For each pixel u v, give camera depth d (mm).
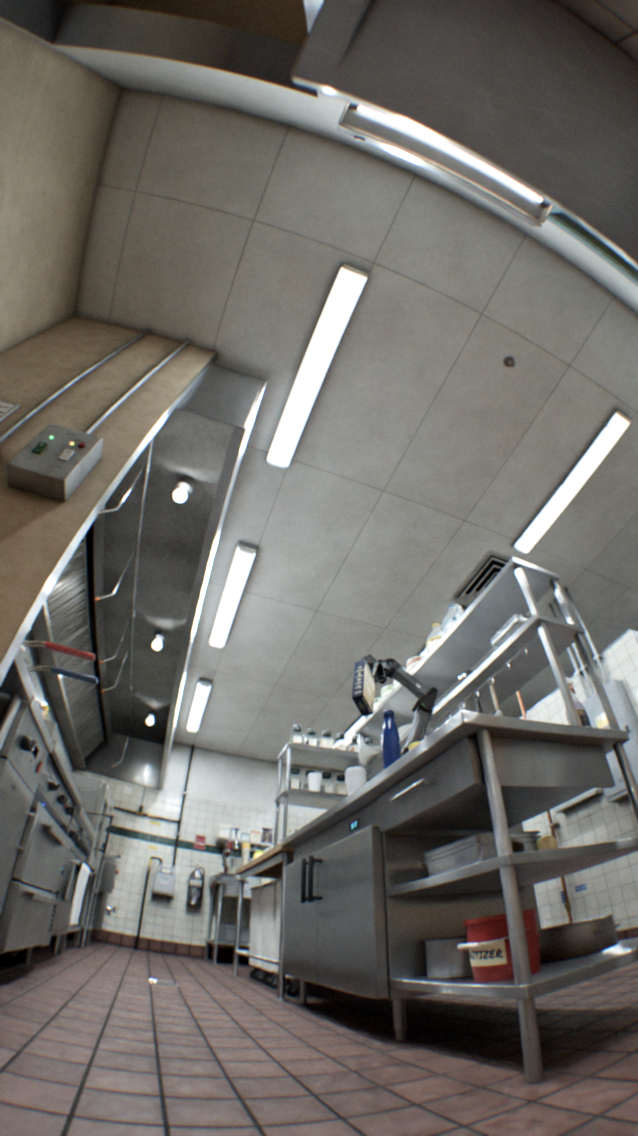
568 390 2206
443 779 1137
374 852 1307
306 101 946
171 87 1044
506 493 2720
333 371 2184
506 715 4852
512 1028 850
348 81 326
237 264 1772
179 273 1779
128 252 1673
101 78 955
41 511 939
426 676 2368
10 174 894
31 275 1331
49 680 3067
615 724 1304
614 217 419
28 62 631
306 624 3610
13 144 818
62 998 918
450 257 1749
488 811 1257
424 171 1369
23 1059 417
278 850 2183
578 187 399
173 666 3912
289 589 3323
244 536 2962
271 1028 1020
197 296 1870
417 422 2392
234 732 5057
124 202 1495
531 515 2840
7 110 700
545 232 1420
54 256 1418
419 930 1139
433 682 2414
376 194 1548
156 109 1201
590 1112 311
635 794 1113
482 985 703
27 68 645
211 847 4558
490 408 2316
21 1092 307
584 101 314
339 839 1670
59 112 901
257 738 5161
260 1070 625
